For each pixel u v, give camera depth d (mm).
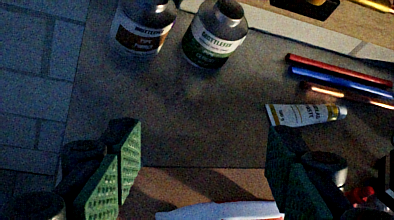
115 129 154
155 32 555
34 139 1124
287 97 690
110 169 124
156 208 482
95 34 605
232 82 659
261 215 452
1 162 1257
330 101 729
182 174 521
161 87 598
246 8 709
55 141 1135
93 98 544
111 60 590
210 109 611
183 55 650
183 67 636
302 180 118
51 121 1040
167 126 565
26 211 92
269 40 755
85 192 106
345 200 109
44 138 1118
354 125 719
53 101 956
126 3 545
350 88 764
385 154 709
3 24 729
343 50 811
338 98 742
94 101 542
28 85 897
